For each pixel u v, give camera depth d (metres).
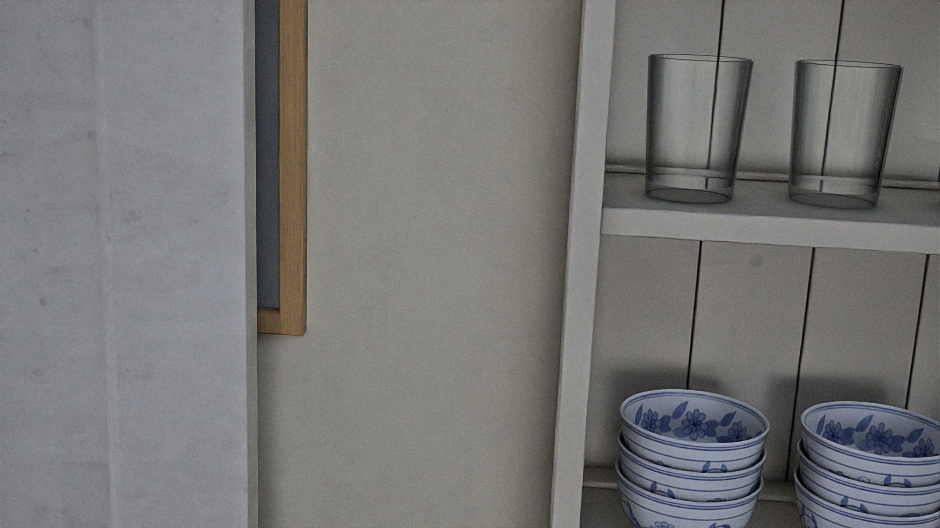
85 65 0.826
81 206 0.852
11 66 0.823
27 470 0.903
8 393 0.887
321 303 1.014
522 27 0.938
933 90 0.906
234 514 0.898
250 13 0.820
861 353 0.964
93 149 0.841
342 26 0.952
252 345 0.881
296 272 0.988
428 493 1.050
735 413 0.889
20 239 0.855
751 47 0.911
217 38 0.806
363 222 0.992
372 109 0.967
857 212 0.772
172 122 0.822
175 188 0.835
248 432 0.883
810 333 0.964
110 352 0.872
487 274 0.993
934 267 0.940
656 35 0.915
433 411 1.029
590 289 0.758
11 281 0.864
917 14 0.893
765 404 0.983
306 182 0.983
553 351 1.005
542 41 0.940
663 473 0.814
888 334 0.957
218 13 0.801
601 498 0.948
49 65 0.823
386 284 1.004
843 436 0.898
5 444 0.898
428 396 1.026
